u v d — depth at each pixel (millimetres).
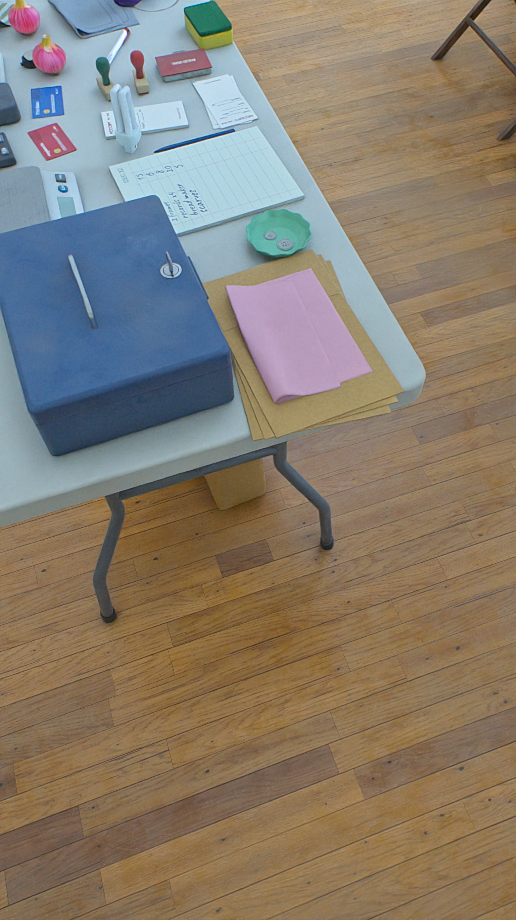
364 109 2433
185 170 1121
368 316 968
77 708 1419
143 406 832
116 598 1536
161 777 1351
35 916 1243
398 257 2065
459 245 2086
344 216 2159
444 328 1922
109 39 1327
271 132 1180
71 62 1290
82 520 1635
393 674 1445
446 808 1318
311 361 917
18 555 1592
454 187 2219
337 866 1273
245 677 1445
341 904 1244
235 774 1352
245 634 1491
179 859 1282
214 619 1509
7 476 844
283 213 1051
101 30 1336
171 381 813
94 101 1229
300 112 2430
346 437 1744
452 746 1373
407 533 1607
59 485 836
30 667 1462
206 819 1314
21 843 1299
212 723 1400
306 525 1621
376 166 2278
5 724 1406
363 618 1506
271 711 1410
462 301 1972
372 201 2192
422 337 1907
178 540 1606
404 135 2356
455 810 1317
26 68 1281
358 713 1406
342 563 1571
